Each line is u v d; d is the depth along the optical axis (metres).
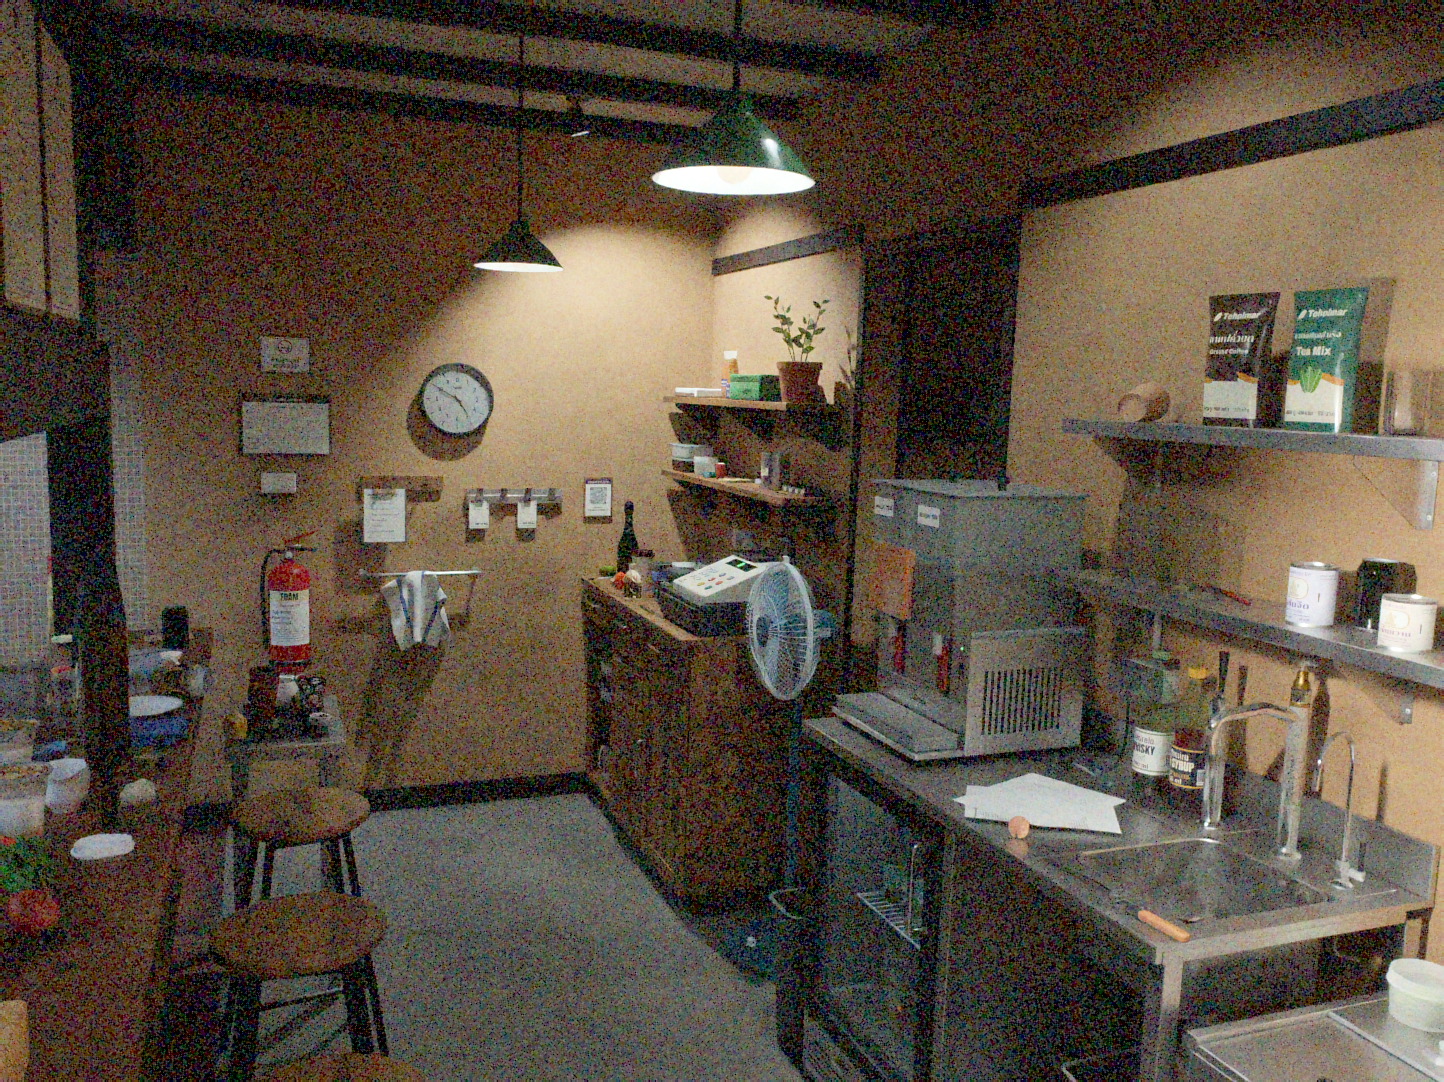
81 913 1.659
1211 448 2.381
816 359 4.062
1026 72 2.930
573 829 4.620
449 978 3.442
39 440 4.163
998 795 2.365
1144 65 2.542
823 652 3.917
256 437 4.399
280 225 4.345
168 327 4.259
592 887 4.094
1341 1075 1.655
